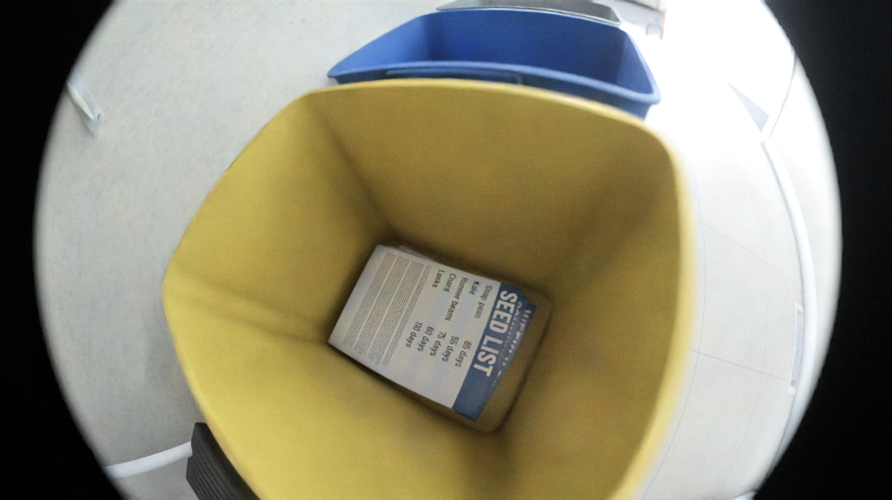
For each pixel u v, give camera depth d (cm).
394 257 45.6
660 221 10.7
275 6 18.2
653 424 5.0
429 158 25.7
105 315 9.0
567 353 20.0
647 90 14.8
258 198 25.5
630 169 14.3
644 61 15.9
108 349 8.4
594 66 31.1
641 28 106.5
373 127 25.4
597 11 36.9
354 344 39.1
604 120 13.0
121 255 11.9
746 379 16.4
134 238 13.6
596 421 9.1
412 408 30.4
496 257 36.9
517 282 40.5
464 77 19.2
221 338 17.4
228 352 16.3
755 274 24.9
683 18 58.3
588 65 31.6
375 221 45.8
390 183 33.9
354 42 32.7
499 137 19.2
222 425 8.2
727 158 40.4
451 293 40.1
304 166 30.1
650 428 5.0
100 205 8.0
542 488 9.0
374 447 16.3
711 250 32.8
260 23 18.1
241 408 11.0
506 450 20.5
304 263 34.8
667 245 9.3
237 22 15.3
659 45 86.6
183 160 17.9
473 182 25.6
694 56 75.7
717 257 31.6
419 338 37.6
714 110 51.0
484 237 33.8
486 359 34.0
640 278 11.6
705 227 35.5
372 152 29.6
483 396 31.4
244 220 24.5
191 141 18.1
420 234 43.5
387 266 45.0
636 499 16.2
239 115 22.7
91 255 7.2
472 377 33.1
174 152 16.4
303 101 25.3
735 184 36.2
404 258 45.1
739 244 29.9
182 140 16.9
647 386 6.7
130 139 10.1
